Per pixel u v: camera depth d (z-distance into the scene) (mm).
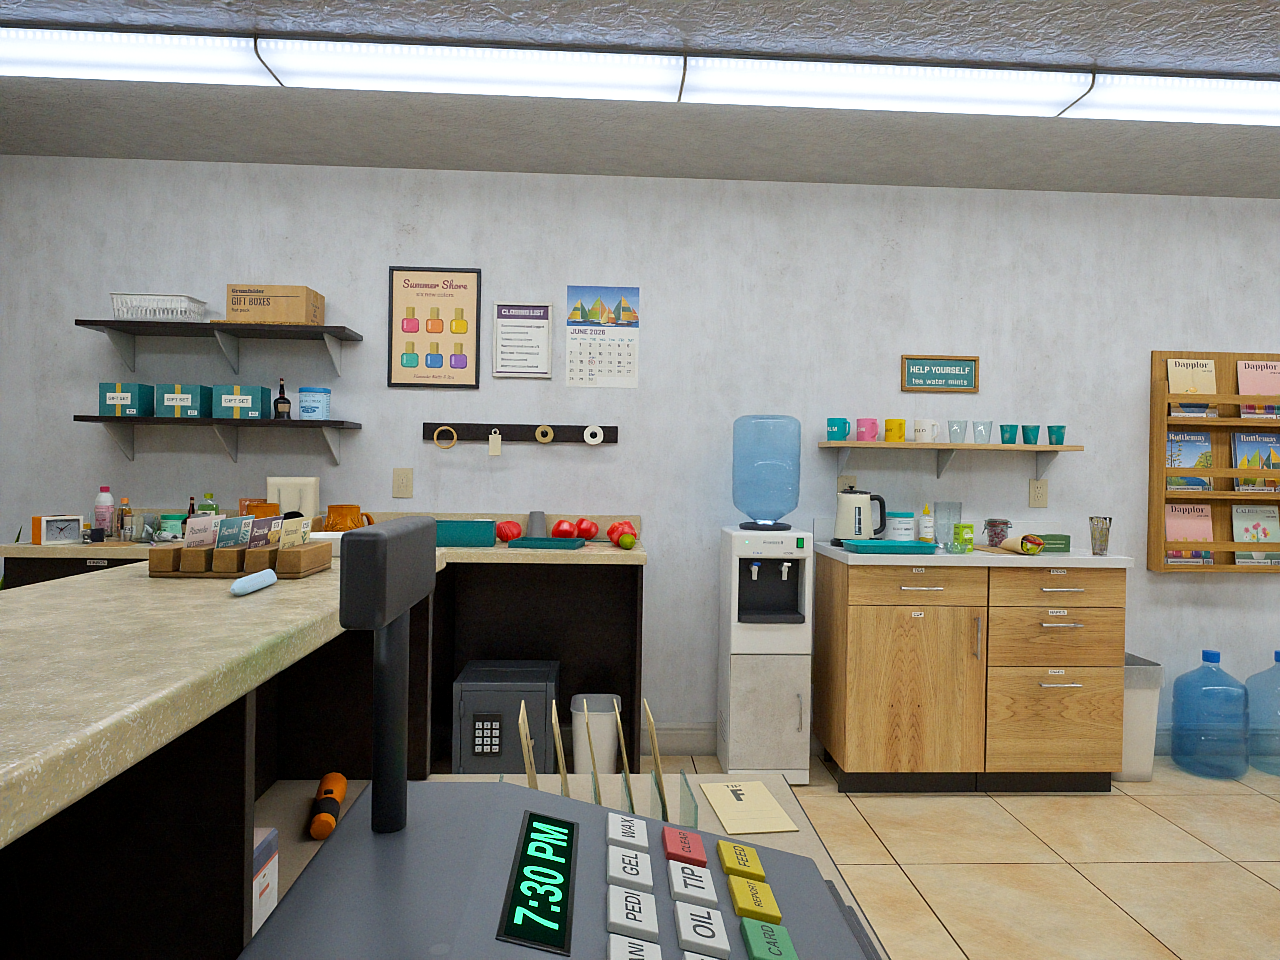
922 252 3564
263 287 3207
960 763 3088
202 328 3187
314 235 3435
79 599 715
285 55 2398
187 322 3179
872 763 3071
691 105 2805
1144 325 3615
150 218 3402
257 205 3423
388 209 3449
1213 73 2520
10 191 3373
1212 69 2495
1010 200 3581
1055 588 3101
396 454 3458
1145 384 3617
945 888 2430
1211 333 3630
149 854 602
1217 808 3052
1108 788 3190
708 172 3437
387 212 3449
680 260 3512
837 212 3544
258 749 1098
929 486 3573
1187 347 3625
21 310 3379
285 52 2391
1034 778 3175
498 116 2920
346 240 3442
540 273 3483
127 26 2355
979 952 2108
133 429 3398
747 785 1166
